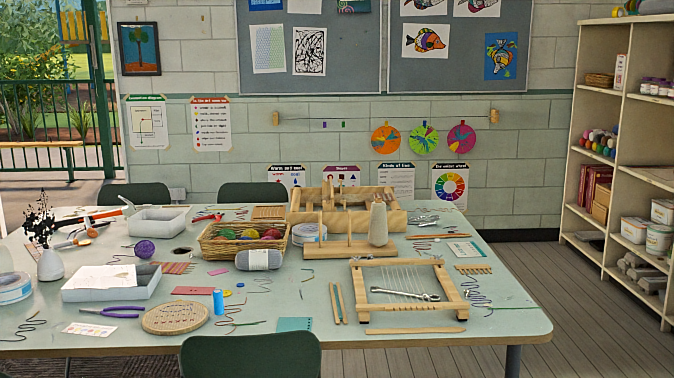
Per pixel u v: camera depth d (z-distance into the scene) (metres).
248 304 1.559
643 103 3.018
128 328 1.434
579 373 2.379
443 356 2.514
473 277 1.722
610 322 2.800
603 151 3.324
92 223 2.243
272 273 1.763
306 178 3.734
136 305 1.558
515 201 3.833
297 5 3.440
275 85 3.558
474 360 2.481
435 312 1.505
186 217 2.322
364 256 1.875
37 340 1.380
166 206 2.450
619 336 2.669
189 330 1.413
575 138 3.662
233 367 1.305
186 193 3.727
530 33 3.535
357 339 1.373
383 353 2.541
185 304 1.536
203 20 3.452
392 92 3.594
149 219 2.212
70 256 1.914
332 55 3.524
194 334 1.403
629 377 2.349
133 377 2.376
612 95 3.600
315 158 3.702
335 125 3.651
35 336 1.399
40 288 1.669
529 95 3.651
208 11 3.441
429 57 3.551
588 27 3.485
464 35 3.525
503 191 3.811
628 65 2.963
